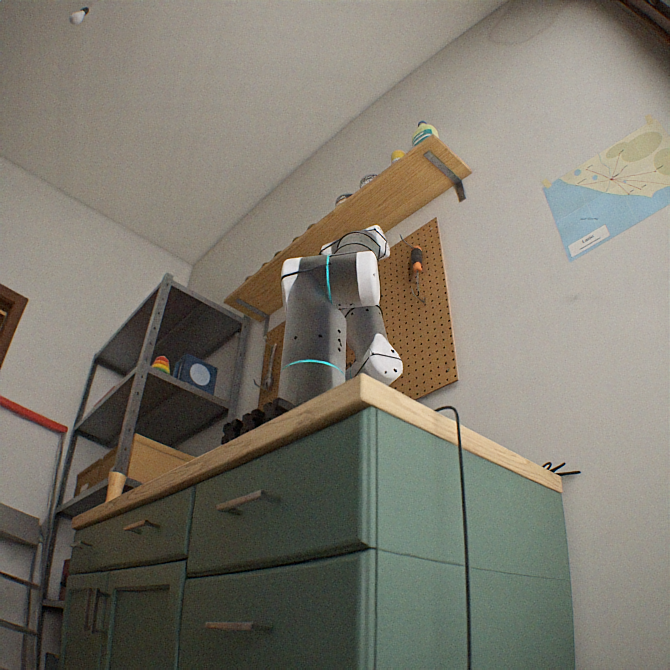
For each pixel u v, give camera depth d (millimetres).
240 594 695
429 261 1650
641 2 1159
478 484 786
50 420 2364
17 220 2725
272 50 2360
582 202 1294
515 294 1352
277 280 2176
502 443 1182
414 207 1851
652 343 984
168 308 2396
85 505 2071
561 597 825
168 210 3212
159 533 968
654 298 1021
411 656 534
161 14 2155
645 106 1228
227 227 3332
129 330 2542
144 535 1018
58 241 2899
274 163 2934
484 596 676
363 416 682
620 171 1226
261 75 2476
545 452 1082
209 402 2181
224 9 2162
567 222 1309
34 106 2512
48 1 1989
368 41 2314
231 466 878
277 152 2872
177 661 740
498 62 1895
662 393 920
